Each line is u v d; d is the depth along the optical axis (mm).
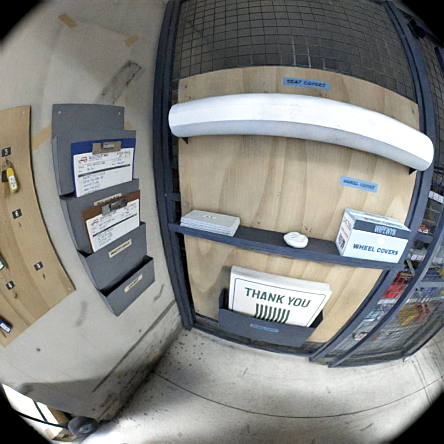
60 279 311
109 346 479
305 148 414
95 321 437
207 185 587
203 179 584
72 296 357
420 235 304
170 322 1004
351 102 293
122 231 493
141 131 572
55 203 305
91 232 365
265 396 607
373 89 233
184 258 942
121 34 256
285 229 534
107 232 427
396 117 229
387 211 353
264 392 639
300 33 502
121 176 451
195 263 766
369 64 485
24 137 154
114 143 361
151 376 722
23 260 193
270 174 487
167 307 957
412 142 167
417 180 267
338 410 309
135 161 587
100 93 336
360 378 477
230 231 496
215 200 597
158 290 854
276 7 311
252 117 325
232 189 556
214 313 886
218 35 666
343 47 465
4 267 127
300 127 306
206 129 400
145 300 747
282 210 514
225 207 592
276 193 502
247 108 320
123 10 169
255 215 559
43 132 211
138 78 448
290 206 499
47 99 177
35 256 234
